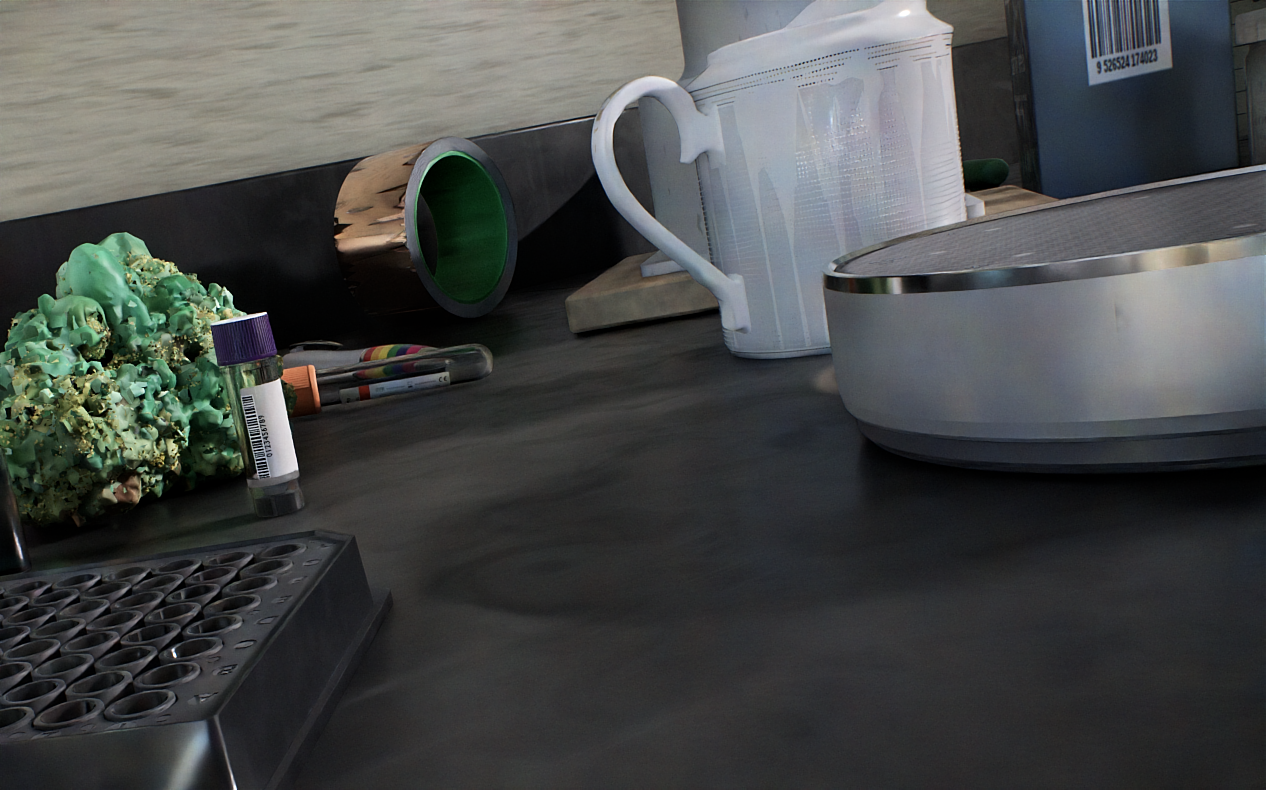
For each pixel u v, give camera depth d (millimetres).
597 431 328
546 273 866
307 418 459
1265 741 120
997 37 1097
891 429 235
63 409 320
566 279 856
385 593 216
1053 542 183
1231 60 638
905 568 184
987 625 159
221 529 305
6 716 158
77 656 175
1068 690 138
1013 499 205
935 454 227
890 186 356
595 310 530
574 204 873
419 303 692
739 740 142
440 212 756
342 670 183
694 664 165
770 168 364
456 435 364
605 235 887
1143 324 192
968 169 851
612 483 270
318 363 566
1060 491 204
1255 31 539
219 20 767
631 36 914
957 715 137
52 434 319
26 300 702
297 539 218
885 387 231
